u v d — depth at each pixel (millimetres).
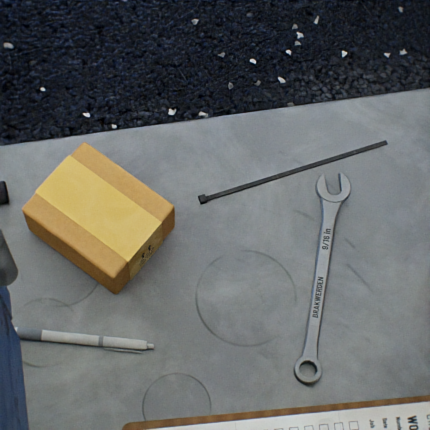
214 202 1003
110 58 2111
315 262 981
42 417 915
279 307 962
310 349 941
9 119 2048
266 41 2139
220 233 990
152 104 2071
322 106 1050
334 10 2174
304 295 968
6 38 2123
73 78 2090
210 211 999
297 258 982
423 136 1039
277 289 969
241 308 961
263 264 979
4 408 382
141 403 922
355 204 1007
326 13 2171
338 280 975
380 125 1043
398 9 2180
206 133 1034
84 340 935
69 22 2143
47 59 2106
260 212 1001
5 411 384
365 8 2179
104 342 935
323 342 950
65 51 2115
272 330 953
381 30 2158
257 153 1026
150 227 936
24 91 2074
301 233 993
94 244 928
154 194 950
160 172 1015
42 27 2137
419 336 955
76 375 931
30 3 2160
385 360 945
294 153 1027
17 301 957
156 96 2078
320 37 2146
